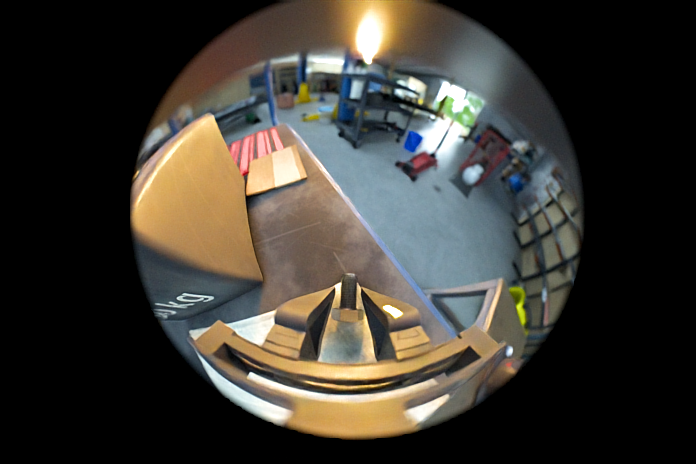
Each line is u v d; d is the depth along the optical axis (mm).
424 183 1261
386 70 6085
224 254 62
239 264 77
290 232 151
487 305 162
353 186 1045
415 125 2973
